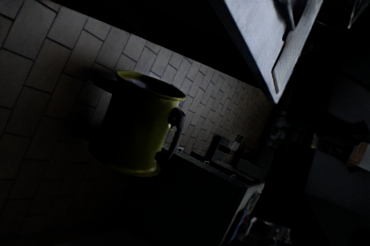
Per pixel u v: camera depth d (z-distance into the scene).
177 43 1.316
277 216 0.076
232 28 0.595
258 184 3.435
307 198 0.070
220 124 4.748
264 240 2.899
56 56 1.724
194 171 2.936
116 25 1.383
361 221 0.072
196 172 2.931
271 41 0.802
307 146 8.093
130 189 3.049
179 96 2.132
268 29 0.738
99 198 2.711
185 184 2.942
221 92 4.219
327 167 0.074
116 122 1.993
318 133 0.093
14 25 1.430
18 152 1.759
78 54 1.858
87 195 2.536
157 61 2.616
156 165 2.224
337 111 0.076
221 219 2.843
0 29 1.377
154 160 2.102
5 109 1.575
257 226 5.180
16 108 1.632
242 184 3.076
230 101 4.707
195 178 2.928
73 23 1.729
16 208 1.908
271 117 8.240
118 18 1.385
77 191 2.398
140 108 1.948
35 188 1.991
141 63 2.438
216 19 0.591
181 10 0.636
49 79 1.748
